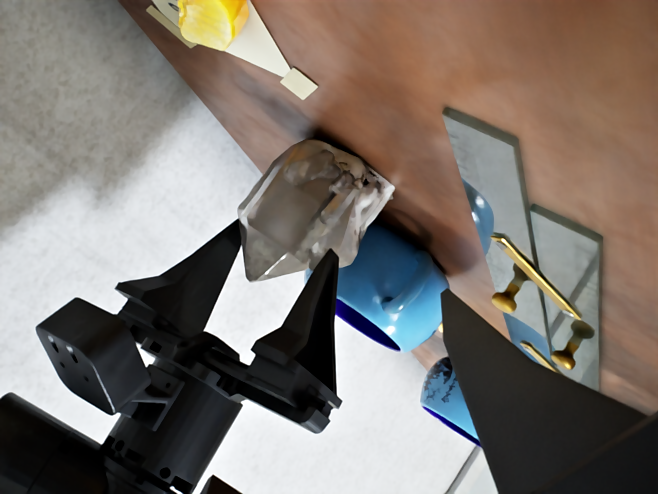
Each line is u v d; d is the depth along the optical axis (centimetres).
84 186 58.6
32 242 57.2
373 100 41.1
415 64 34.9
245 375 44.9
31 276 58.4
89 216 60.0
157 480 45.5
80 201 58.9
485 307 63.2
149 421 44.7
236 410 47.1
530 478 8.2
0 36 49.4
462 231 50.5
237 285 76.4
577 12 25.2
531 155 35.7
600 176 33.5
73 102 55.1
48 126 54.4
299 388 43.0
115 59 56.1
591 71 27.5
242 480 91.4
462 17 29.4
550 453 8.2
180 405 45.1
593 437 7.9
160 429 44.7
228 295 76.0
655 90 26.2
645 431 5.5
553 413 8.7
